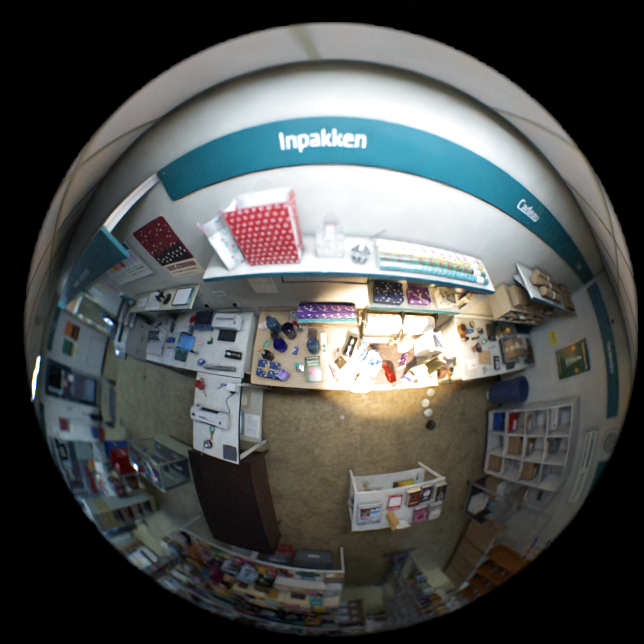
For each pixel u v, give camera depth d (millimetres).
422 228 746
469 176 386
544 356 1242
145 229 566
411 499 1104
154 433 1826
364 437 2047
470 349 1525
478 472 1640
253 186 553
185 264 968
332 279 1236
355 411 2179
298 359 1530
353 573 925
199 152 310
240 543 798
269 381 1457
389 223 752
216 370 1497
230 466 1247
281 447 1987
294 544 1294
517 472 992
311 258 796
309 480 1814
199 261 969
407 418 2120
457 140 268
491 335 1554
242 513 1023
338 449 1991
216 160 375
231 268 780
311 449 1989
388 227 777
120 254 307
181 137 210
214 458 1264
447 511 1418
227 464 1252
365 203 658
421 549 1084
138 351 1652
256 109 223
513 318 1054
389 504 1139
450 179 437
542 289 631
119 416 1764
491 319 1637
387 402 2213
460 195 504
